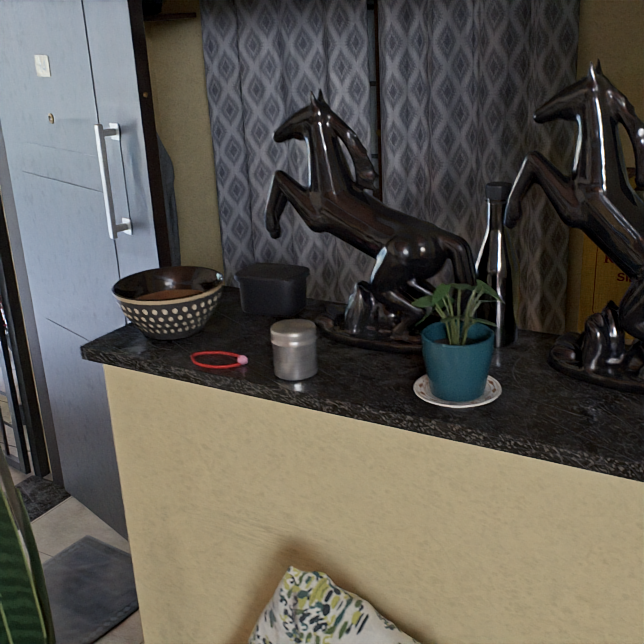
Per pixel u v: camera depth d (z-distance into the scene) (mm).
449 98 2771
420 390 949
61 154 2617
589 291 2797
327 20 2874
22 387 3390
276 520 1104
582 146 914
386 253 1039
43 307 3053
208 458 1131
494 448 882
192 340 1158
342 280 3176
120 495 2974
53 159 2669
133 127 2254
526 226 2859
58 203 2721
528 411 917
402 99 2856
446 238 1035
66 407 3136
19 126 2789
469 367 904
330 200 1065
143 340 1167
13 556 1233
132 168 2315
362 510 1025
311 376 1025
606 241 922
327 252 3276
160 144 3399
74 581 2868
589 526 878
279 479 1078
